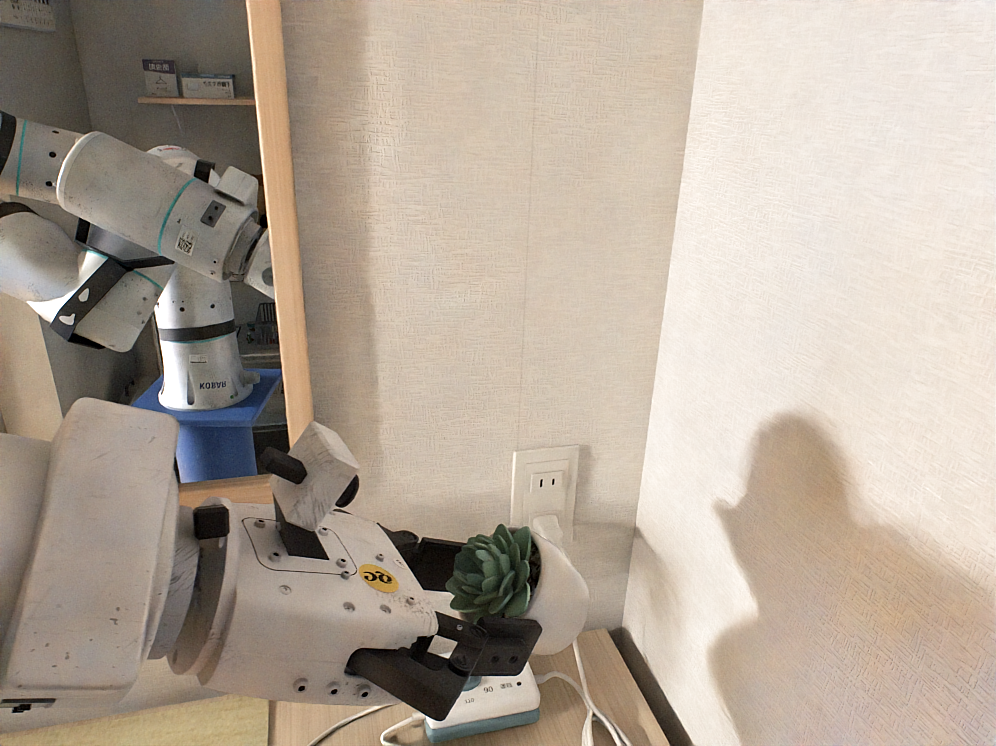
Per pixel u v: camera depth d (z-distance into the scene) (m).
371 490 0.661
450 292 0.604
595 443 0.708
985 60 0.336
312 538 0.310
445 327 0.615
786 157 0.481
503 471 0.692
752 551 0.556
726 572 0.595
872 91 0.404
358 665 0.302
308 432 0.318
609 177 0.600
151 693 0.687
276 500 0.316
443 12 0.516
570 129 0.575
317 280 0.570
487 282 0.609
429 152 0.553
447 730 0.646
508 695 0.656
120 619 0.224
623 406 0.699
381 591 0.318
